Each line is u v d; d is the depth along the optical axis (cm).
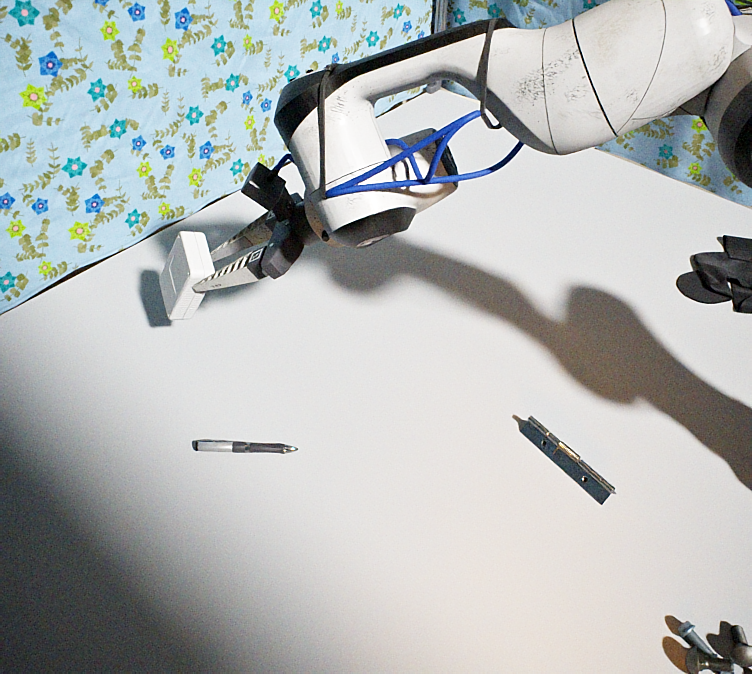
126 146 120.6
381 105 167.6
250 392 105.3
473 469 96.0
